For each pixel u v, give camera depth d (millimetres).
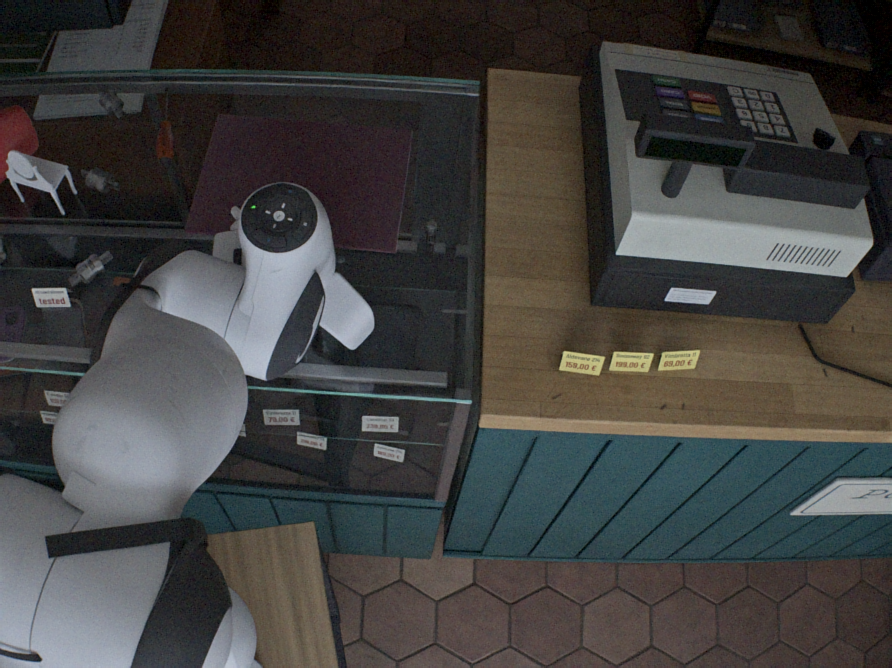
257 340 824
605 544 1766
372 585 1932
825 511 1522
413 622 1904
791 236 1031
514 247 1201
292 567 1183
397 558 1962
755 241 1046
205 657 490
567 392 1119
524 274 1185
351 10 2640
